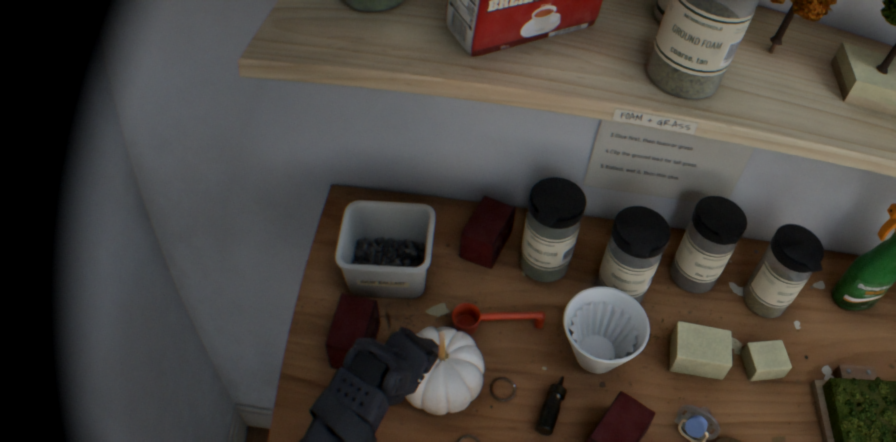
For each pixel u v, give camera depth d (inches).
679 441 33.30
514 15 20.05
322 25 17.82
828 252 45.86
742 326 39.20
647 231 33.19
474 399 29.46
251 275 35.10
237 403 46.68
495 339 31.72
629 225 32.90
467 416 28.82
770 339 39.55
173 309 32.90
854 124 27.08
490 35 19.90
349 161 30.85
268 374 44.32
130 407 25.97
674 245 40.41
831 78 28.46
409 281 29.13
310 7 17.97
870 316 44.13
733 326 38.92
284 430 23.62
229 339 39.50
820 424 37.52
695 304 38.62
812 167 39.57
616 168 36.30
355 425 18.00
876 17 31.66
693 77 22.70
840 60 28.41
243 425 47.81
